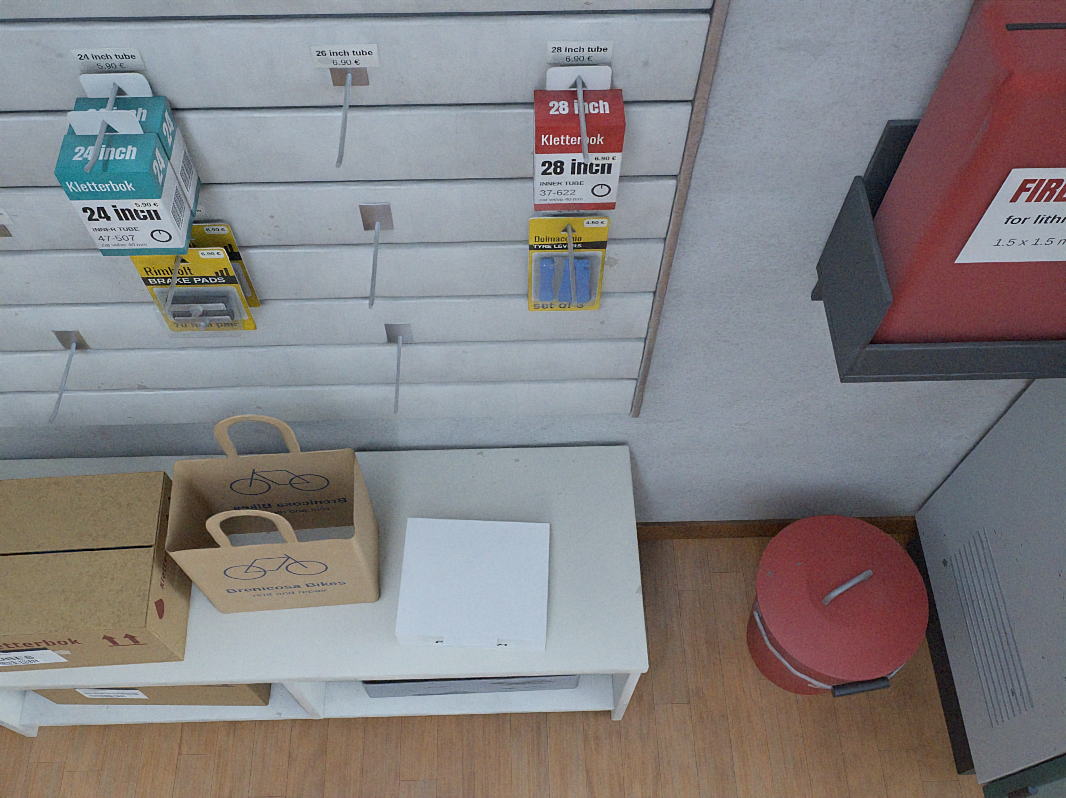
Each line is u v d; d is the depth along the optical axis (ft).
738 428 5.066
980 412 4.990
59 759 5.638
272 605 4.607
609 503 4.941
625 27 2.734
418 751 5.671
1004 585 4.963
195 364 4.193
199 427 4.890
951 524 5.544
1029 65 2.499
